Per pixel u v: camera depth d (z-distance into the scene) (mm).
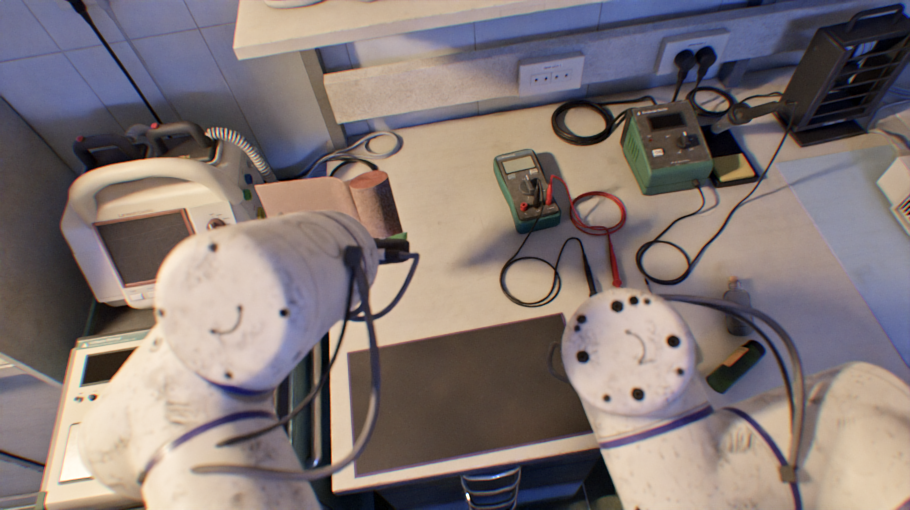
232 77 1039
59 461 831
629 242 978
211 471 334
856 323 856
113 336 935
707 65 1013
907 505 359
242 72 1033
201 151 928
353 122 1173
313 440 948
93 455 388
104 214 918
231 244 311
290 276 315
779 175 1033
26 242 1000
